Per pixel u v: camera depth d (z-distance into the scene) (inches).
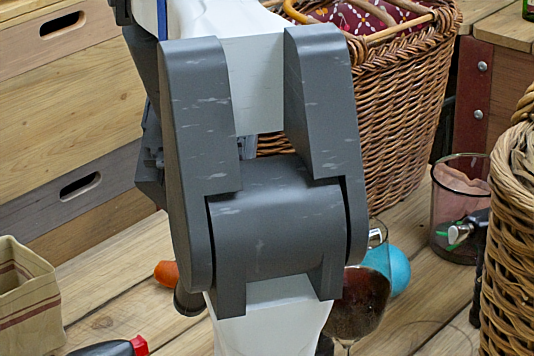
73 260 45.61
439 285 43.45
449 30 45.08
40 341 39.07
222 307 19.47
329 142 19.03
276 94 20.22
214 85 18.44
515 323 31.03
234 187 18.63
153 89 29.39
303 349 21.11
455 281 43.69
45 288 38.41
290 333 20.60
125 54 89.37
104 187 92.67
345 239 19.35
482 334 34.04
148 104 33.08
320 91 18.94
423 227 47.76
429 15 44.28
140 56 28.25
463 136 76.60
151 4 24.22
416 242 46.59
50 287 38.54
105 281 44.10
